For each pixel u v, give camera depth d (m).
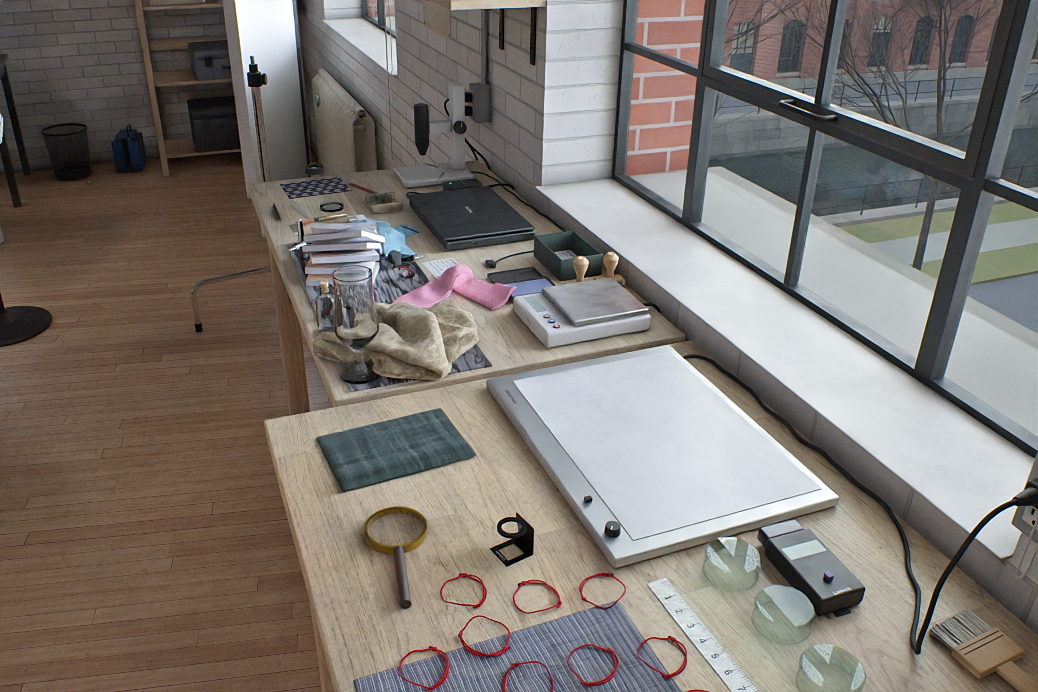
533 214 2.263
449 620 1.048
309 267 1.849
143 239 4.433
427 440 1.366
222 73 5.197
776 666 0.994
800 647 1.019
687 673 0.984
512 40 2.315
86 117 5.402
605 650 1.011
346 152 3.944
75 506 2.596
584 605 1.074
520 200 2.347
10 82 5.154
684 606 1.073
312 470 1.301
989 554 1.116
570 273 1.904
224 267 4.142
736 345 1.550
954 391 1.399
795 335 1.587
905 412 1.367
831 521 1.219
